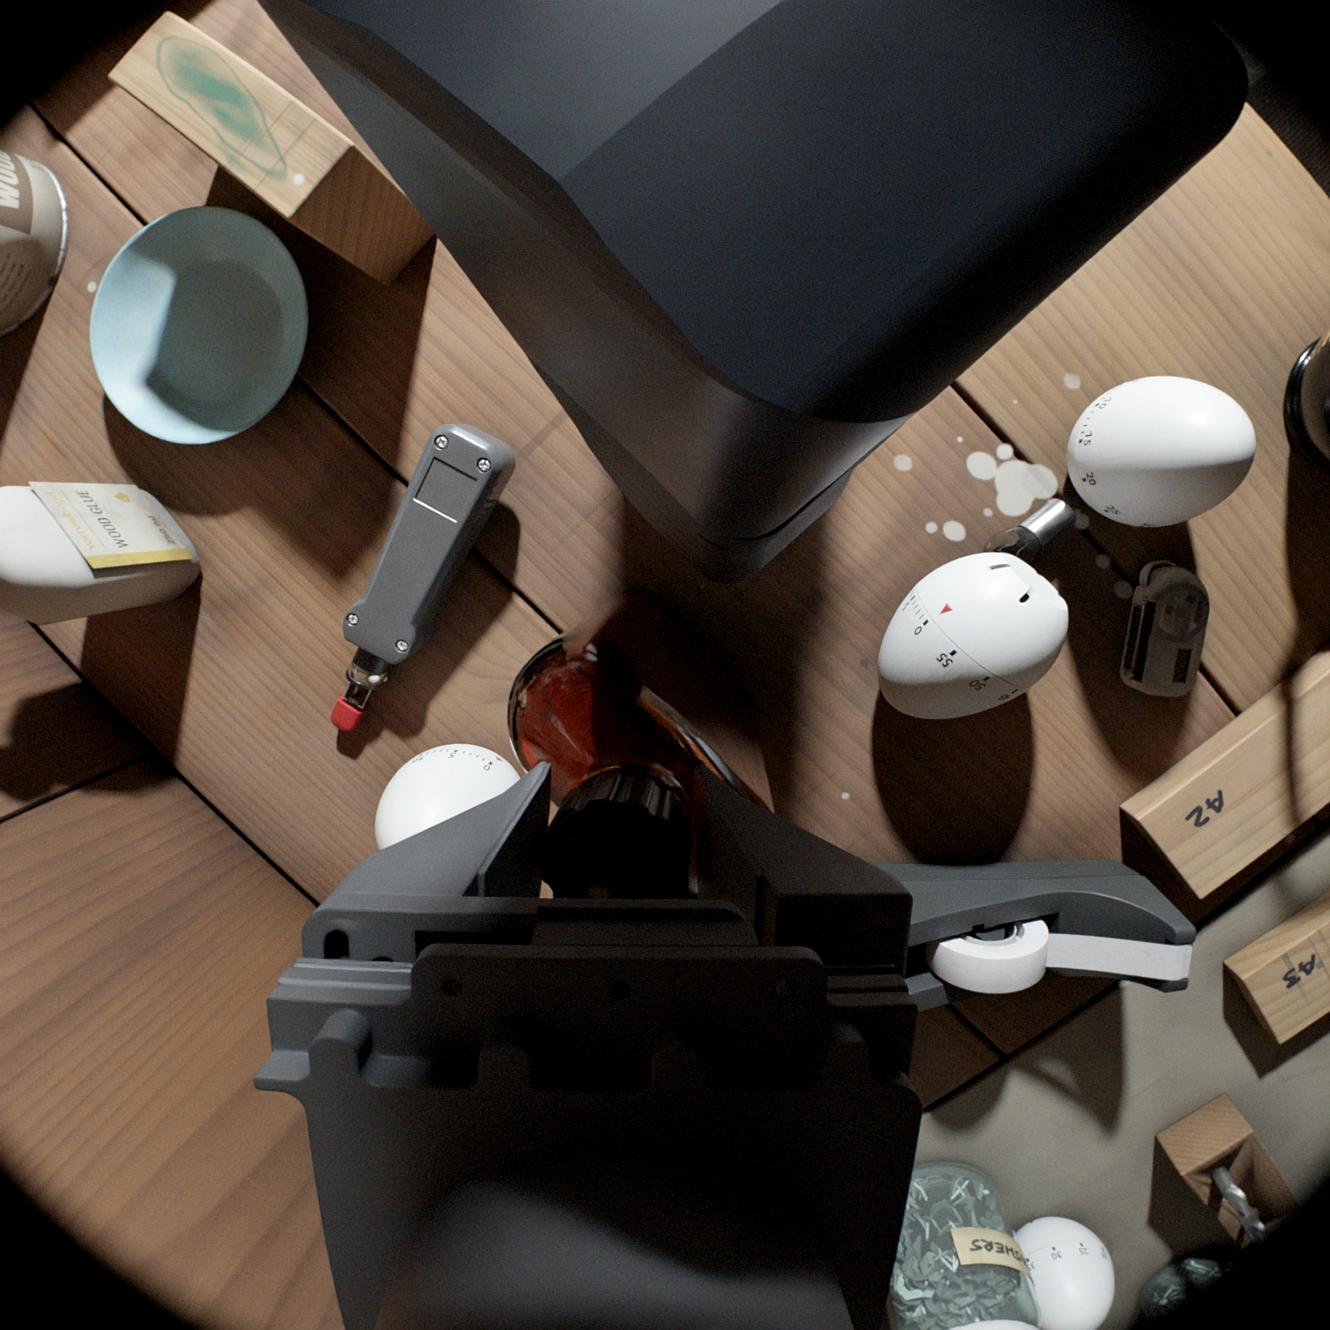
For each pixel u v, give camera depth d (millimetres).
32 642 380
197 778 393
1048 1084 397
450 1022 87
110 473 363
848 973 99
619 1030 89
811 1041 90
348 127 322
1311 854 361
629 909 101
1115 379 324
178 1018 296
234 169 247
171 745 391
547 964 87
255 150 245
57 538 283
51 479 366
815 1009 90
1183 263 311
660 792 166
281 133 243
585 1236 69
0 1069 221
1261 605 339
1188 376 321
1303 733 330
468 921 98
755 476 52
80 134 328
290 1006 86
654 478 100
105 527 312
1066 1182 412
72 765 348
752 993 89
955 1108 404
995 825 369
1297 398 309
